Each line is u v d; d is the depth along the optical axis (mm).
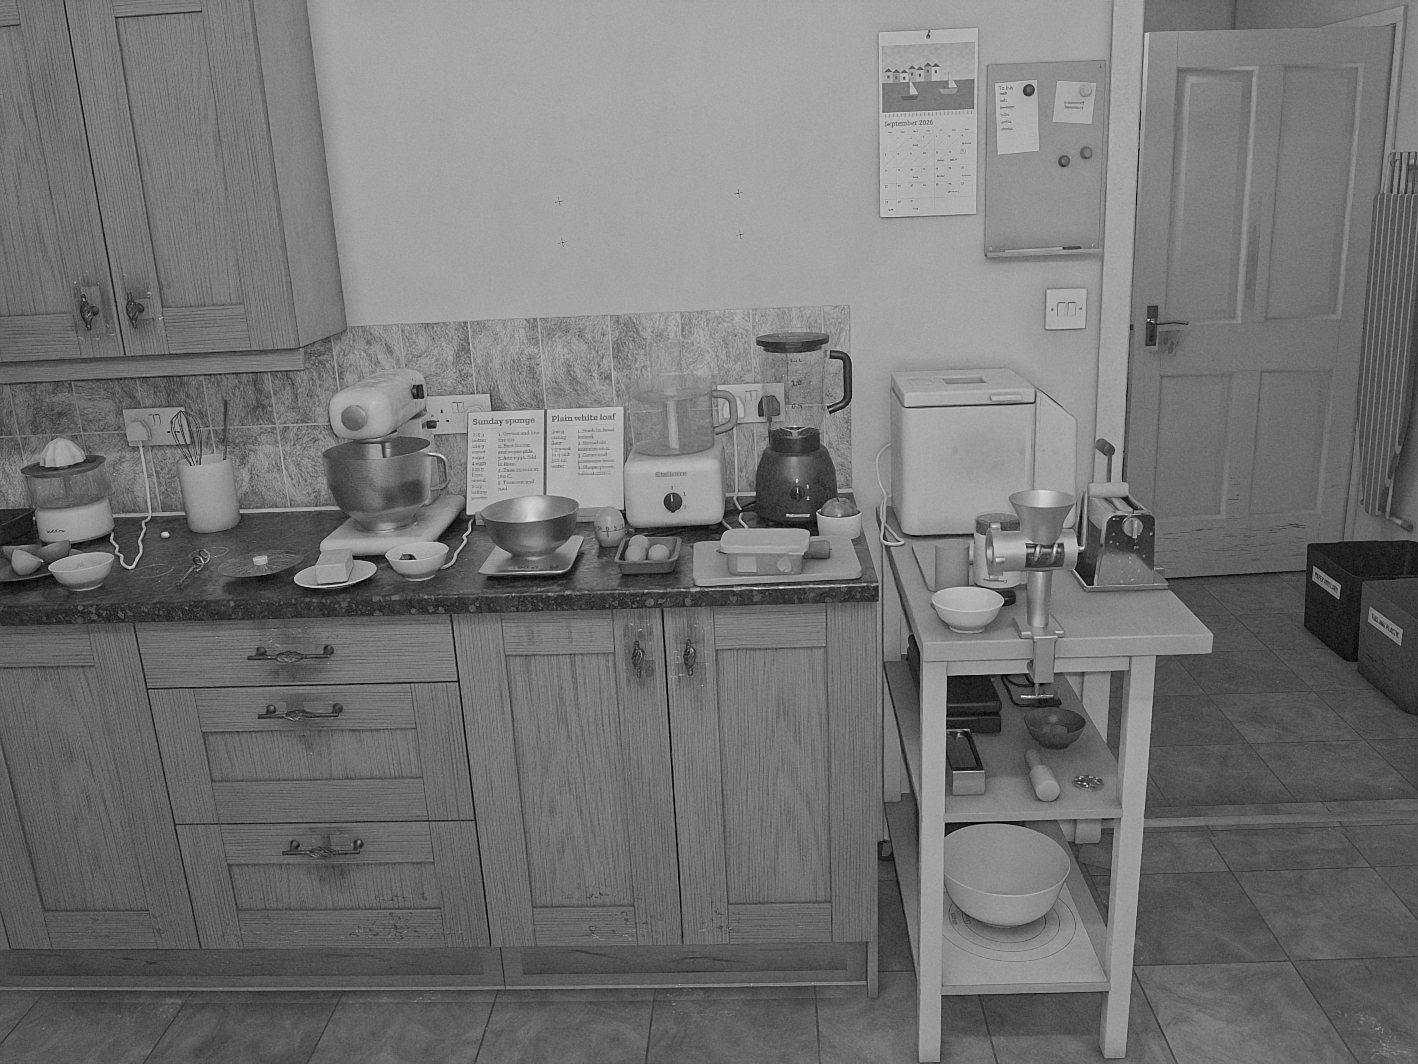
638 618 2125
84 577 2185
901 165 2436
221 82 2153
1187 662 3871
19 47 2152
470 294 2549
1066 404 2575
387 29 2398
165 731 2225
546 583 2135
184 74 2158
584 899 2307
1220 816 2959
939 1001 2147
